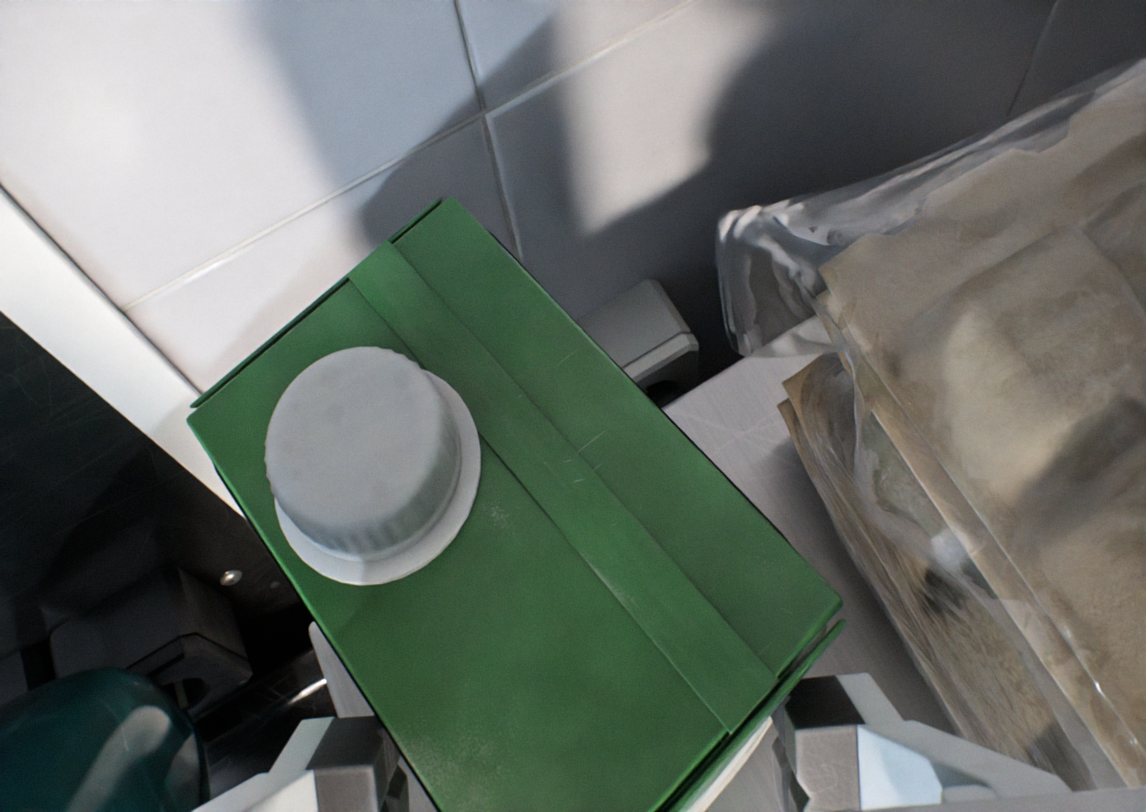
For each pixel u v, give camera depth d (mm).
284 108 282
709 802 194
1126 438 192
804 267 561
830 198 510
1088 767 223
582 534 124
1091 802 80
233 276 324
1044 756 241
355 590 125
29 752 304
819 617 116
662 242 454
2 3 219
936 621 258
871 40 416
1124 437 192
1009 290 195
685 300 513
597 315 465
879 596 304
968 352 196
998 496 202
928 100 485
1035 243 199
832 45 404
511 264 144
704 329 554
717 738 111
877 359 221
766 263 530
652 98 368
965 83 491
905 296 227
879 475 265
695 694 114
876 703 120
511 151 349
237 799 111
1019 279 195
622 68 346
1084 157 237
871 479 269
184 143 273
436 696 118
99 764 304
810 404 293
